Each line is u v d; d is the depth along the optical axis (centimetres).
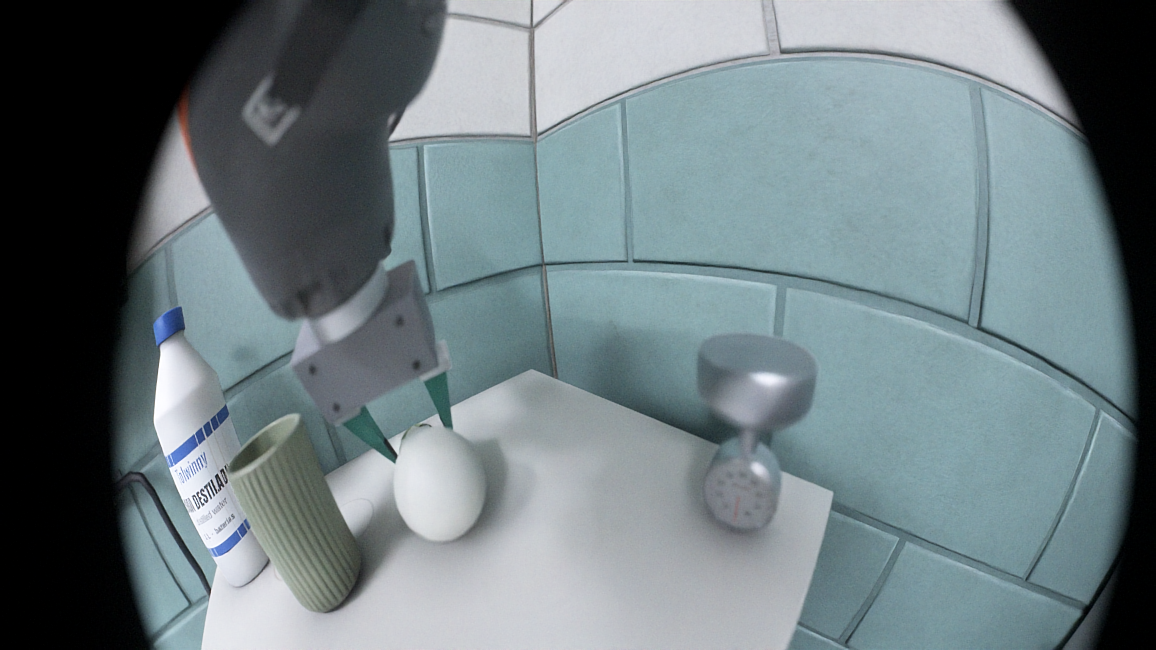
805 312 26.3
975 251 12.6
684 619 16.5
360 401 16.9
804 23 14.5
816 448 29.4
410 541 21.4
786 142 21.4
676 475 27.8
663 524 23.1
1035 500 10.5
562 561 20.7
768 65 19.0
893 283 19.4
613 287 42.3
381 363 16.6
